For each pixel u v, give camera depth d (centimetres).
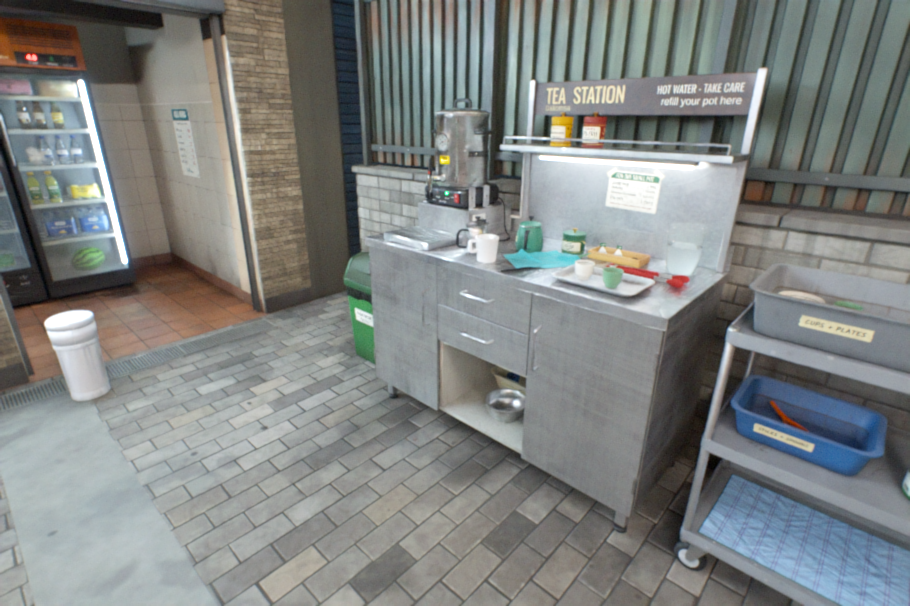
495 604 146.2
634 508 161.8
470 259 187.5
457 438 222.2
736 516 159.9
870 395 159.3
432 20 260.3
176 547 164.2
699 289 156.3
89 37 399.7
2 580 152.2
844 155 158.3
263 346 310.4
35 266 364.6
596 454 163.7
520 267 175.2
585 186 203.1
